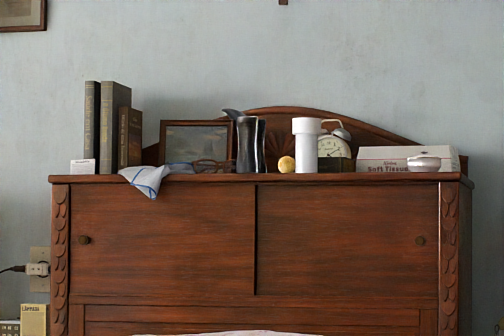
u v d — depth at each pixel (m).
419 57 3.609
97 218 3.391
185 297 3.324
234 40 3.720
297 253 3.294
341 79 3.650
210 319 3.307
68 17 3.828
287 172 3.322
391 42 3.628
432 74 3.599
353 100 3.640
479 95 3.569
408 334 3.204
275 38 3.696
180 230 3.343
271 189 3.318
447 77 3.590
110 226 3.382
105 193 3.390
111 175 3.369
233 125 3.593
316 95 3.662
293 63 3.681
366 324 3.225
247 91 3.703
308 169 3.300
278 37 3.695
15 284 3.811
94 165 3.444
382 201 3.258
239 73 3.711
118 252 3.374
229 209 3.321
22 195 3.823
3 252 3.825
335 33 3.662
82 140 3.795
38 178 3.816
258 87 3.698
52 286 3.394
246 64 3.709
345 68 3.650
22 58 3.849
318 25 3.673
